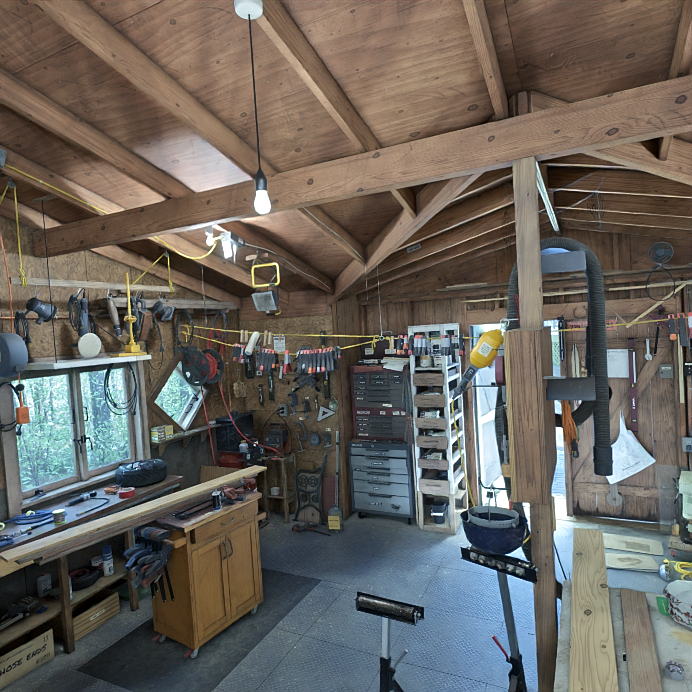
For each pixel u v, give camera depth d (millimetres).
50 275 3677
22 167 2835
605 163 2549
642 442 4633
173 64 2068
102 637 3392
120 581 4113
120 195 3267
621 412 4677
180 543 3004
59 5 1687
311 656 3056
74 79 2186
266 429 5567
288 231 3724
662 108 1827
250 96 2243
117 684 2916
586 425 4838
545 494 1762
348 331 5436
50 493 3642
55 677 3012
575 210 4169
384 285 5521
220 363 4809
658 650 1684
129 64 1942
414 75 2066
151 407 4449
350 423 5391
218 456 5249
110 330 4121
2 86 2132
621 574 3781
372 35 1871
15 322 3063
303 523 5182
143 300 3824
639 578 3709
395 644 3120
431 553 4324
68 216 3638
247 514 3452
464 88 2129
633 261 4543
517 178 2067
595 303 2200
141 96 2278
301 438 5325
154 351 4530
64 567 3224
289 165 2806
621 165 2518
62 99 2325
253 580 3518
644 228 4379
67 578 3239
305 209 3123
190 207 2877
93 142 2520
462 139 2158
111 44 1871
